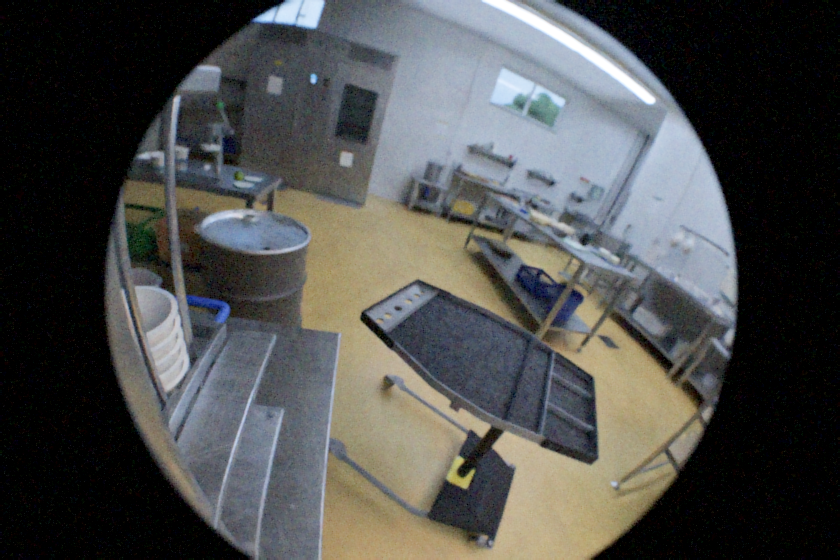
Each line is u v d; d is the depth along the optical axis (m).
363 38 4.004
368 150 4.062
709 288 2.905
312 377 0.516
